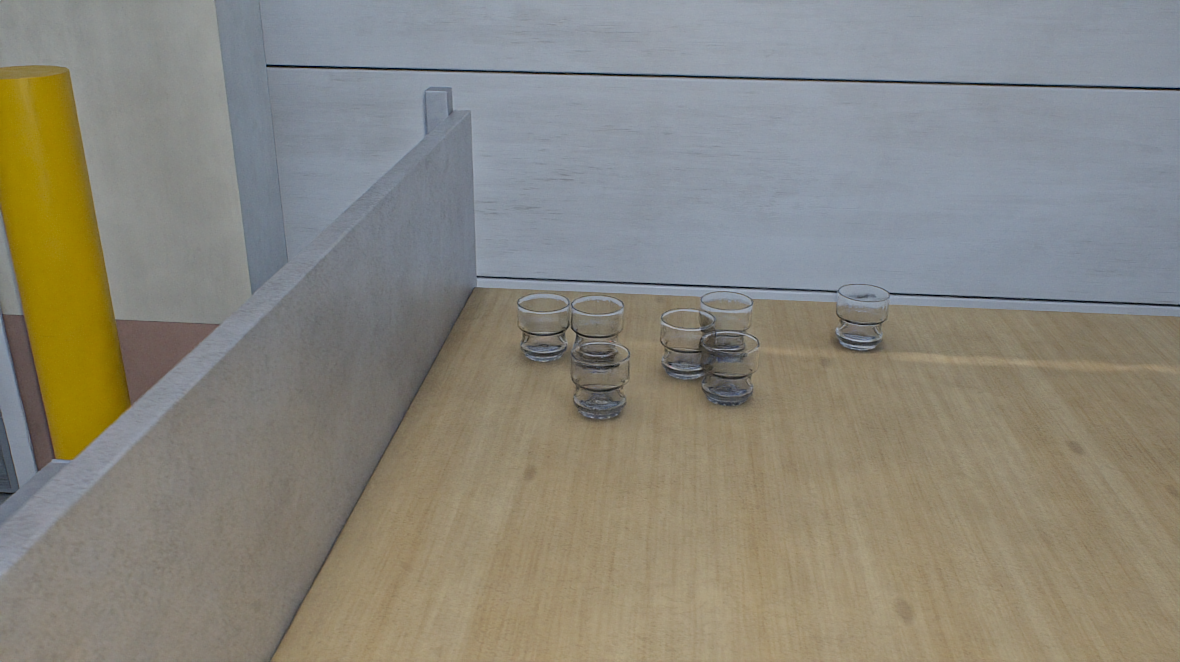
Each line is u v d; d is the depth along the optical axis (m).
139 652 0.727
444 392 1.499
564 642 1.001
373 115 2.216
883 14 2.046
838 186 2.189
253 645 0.934
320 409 1.086
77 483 0.657
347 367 1.171
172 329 2.122
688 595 1.071
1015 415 1.452
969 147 2.133
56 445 1.835
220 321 2.108
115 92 1.938
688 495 1.249
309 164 2.272
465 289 1.824
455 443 1.360
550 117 2.185
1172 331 1.742
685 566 1.117
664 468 1.307
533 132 2.200
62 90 1.631
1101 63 2.046
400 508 1.216
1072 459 1.340
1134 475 1.304
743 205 2.223
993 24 2.035
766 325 1.746
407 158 1.467
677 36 2.097
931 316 1.793
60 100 1.630
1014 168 2.142
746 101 2.136
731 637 1.011
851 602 1.063
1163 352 1.661
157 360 2.154
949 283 2.251
